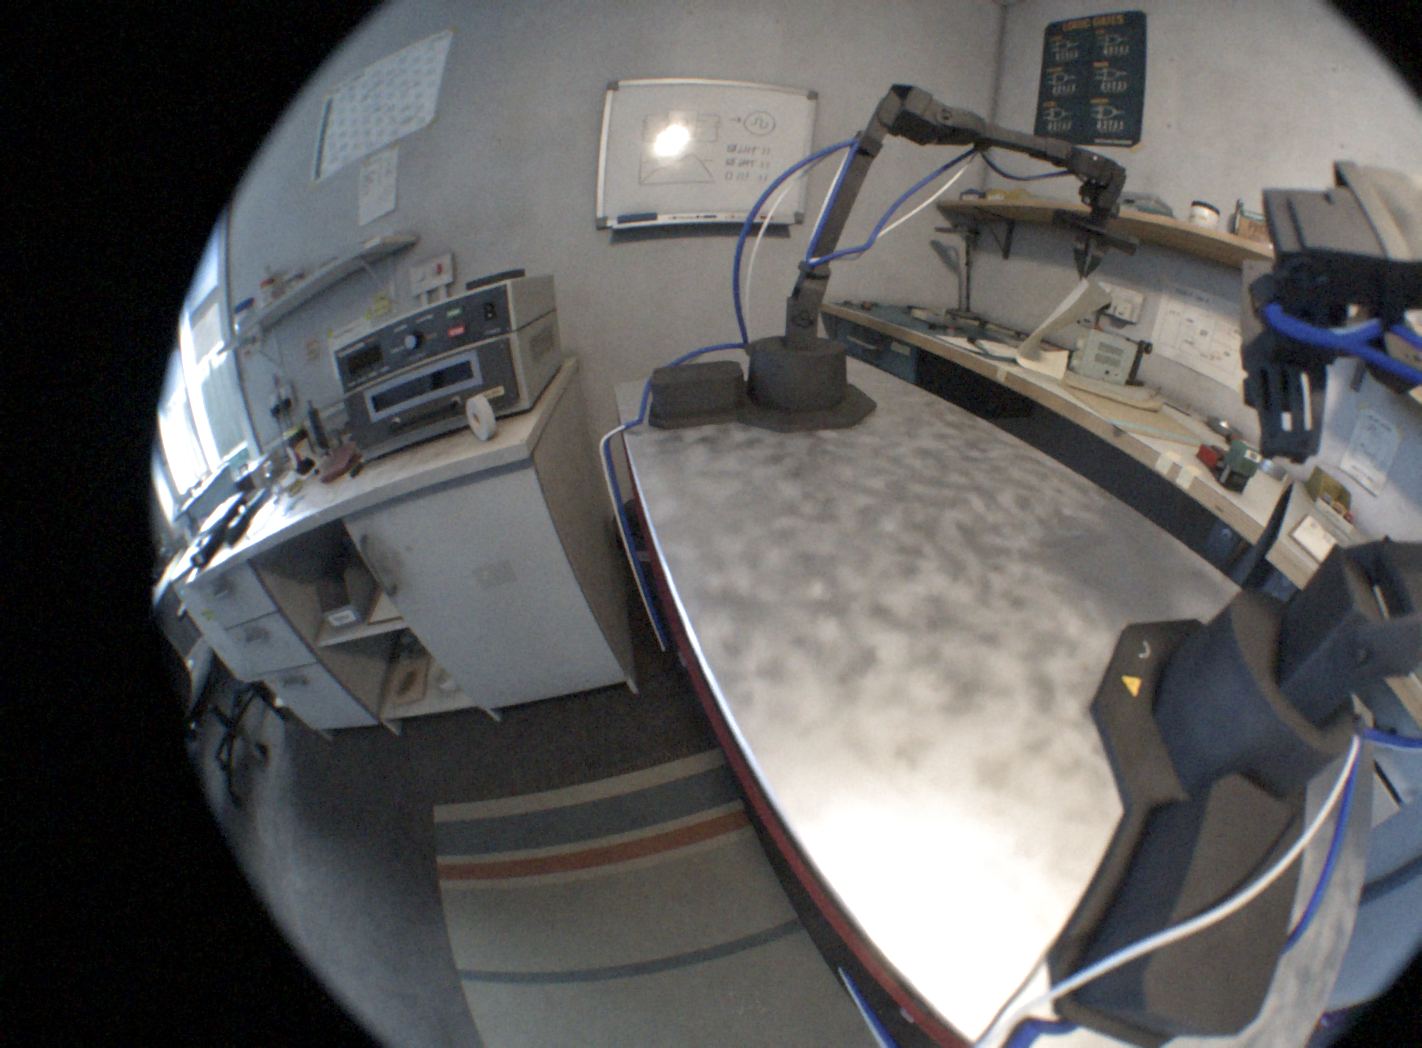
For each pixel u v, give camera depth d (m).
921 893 0.118
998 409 1.092
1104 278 0.876
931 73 0.752
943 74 0.762
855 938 0.429
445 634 0.543
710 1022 0.319
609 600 0.928
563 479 0.690
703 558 0.268
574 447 0.822
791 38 0.554
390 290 0.441
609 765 0.769
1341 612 0.083
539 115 0.423
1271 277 0.110
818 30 0.554
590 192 0.654
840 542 0.298
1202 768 0.130
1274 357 0.145
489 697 0.682
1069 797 0.152
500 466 0.480
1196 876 0.072
